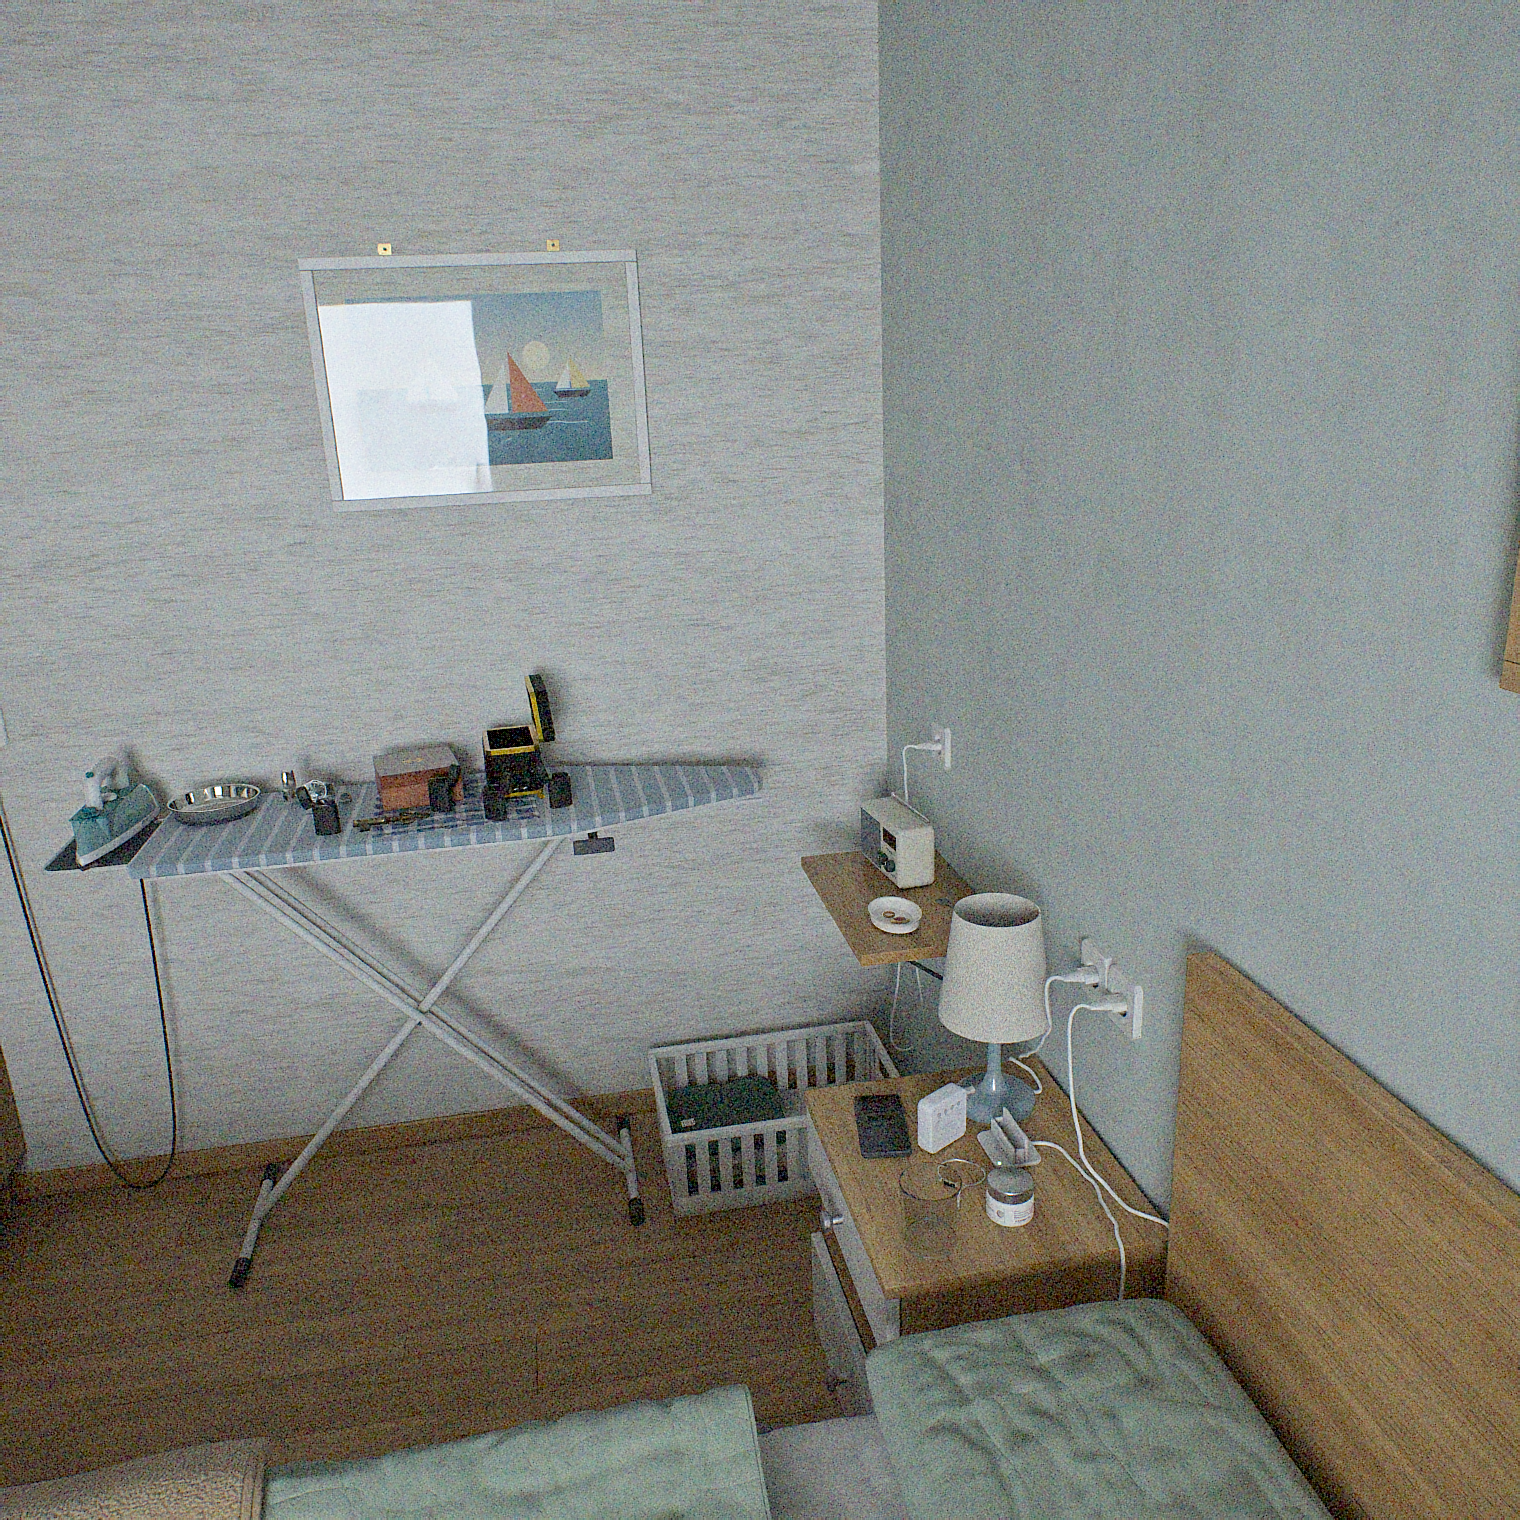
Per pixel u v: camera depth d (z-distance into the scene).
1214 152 1.292
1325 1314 1.215
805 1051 2.858
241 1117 2.734
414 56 2.217
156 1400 2.122
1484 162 0.941
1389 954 1.139
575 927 2.754
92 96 2.143
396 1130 2.800
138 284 2.238
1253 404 1.267
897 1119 1.844
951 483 2.185
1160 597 1.494
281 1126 2.757
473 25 2.220
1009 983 1.755
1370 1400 1.156
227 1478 1.163
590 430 2.449
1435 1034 1.088
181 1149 2.729
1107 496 1.605
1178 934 1.529
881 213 2.435
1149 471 1.491
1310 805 1.237
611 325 2.401
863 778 2.781
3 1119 2.564
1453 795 1.038
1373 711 1.129
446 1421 2.053
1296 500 1.212
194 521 2.369
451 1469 1.199
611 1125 2.860
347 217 2.270
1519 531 0.942
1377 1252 1.125
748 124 2.352
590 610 2.559
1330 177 1.116
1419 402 1.033
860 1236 1.632
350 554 2.439
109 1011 2.610
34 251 2.193
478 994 2.756
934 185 2.126
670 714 2.655
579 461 2.463
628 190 2.346
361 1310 2.313
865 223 2.443
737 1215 2.532
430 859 2.647
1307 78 1.134
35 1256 2.498
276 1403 2.105
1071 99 1.597
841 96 2.369
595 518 2.508
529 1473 1.196
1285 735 1.267
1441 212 0.989
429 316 2.336
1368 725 1.137
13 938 2.529
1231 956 1.411
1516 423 0.935
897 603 2.581
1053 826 1.882
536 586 2.525
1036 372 1.785
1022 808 2.000
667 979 2.832
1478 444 0.974
